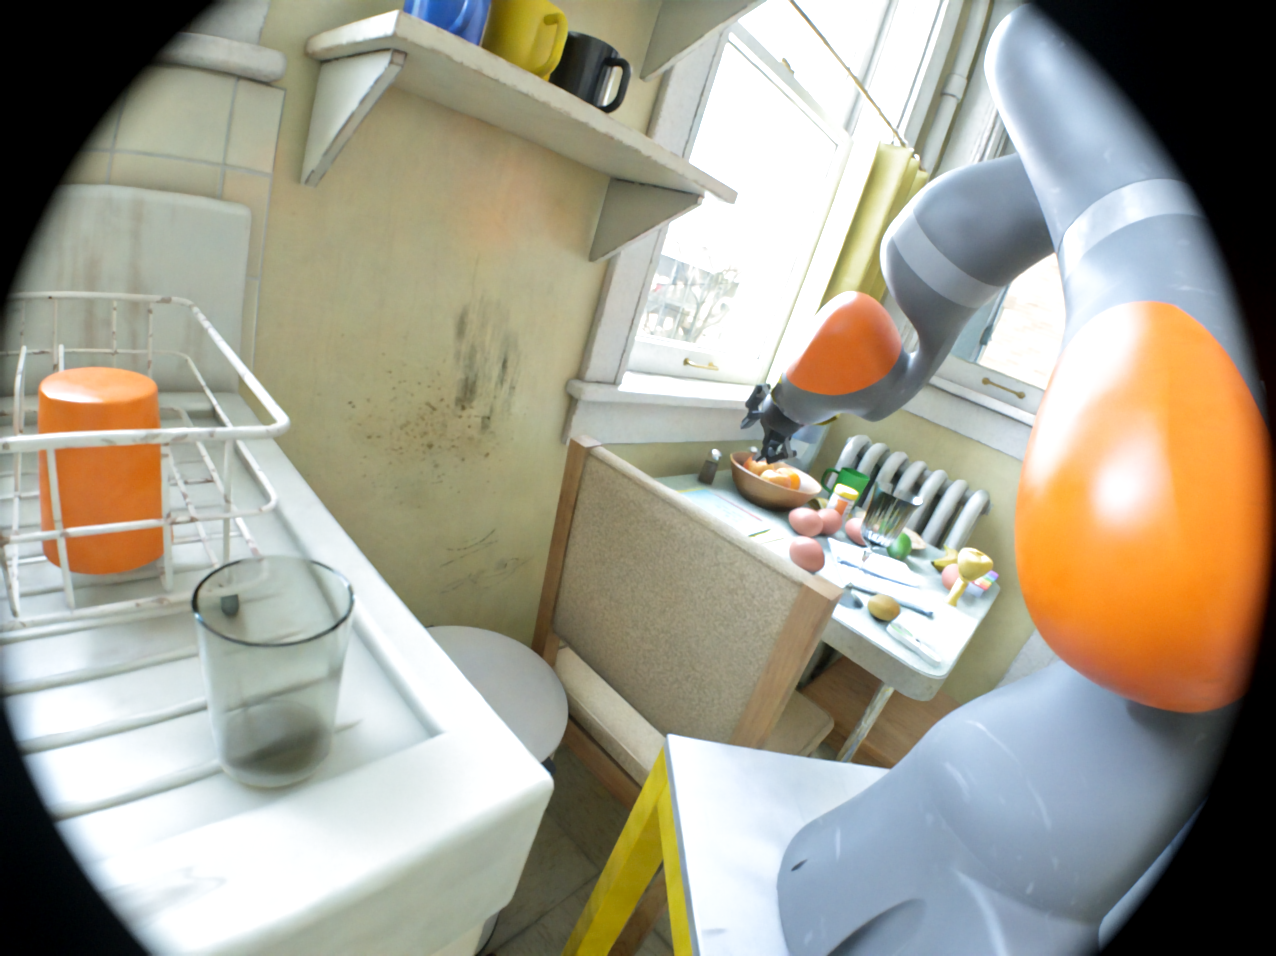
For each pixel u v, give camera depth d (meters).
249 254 0.568
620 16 0.728
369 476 0.819
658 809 0.528
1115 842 0.268
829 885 0.381
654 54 0.767
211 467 0.418
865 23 1.331
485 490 0.995
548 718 0.763
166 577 0.282
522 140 0.731
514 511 1.073
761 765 0.550
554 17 0.515
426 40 0.401
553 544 0.893
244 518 0.420
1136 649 0.225
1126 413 0.241
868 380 0.684
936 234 0.519
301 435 0.717
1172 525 0.209
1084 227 0.337
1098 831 0.273
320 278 0.642
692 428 1.342
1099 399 0.259
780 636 0.631
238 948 0.168
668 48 0.750
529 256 0.831
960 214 0.499
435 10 0.454
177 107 0.450
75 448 0.253
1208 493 0.204
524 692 0.781
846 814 0.422
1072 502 0.250
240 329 0.575
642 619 0.791
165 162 0.469
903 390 0.694
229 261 0.533
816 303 1.364
